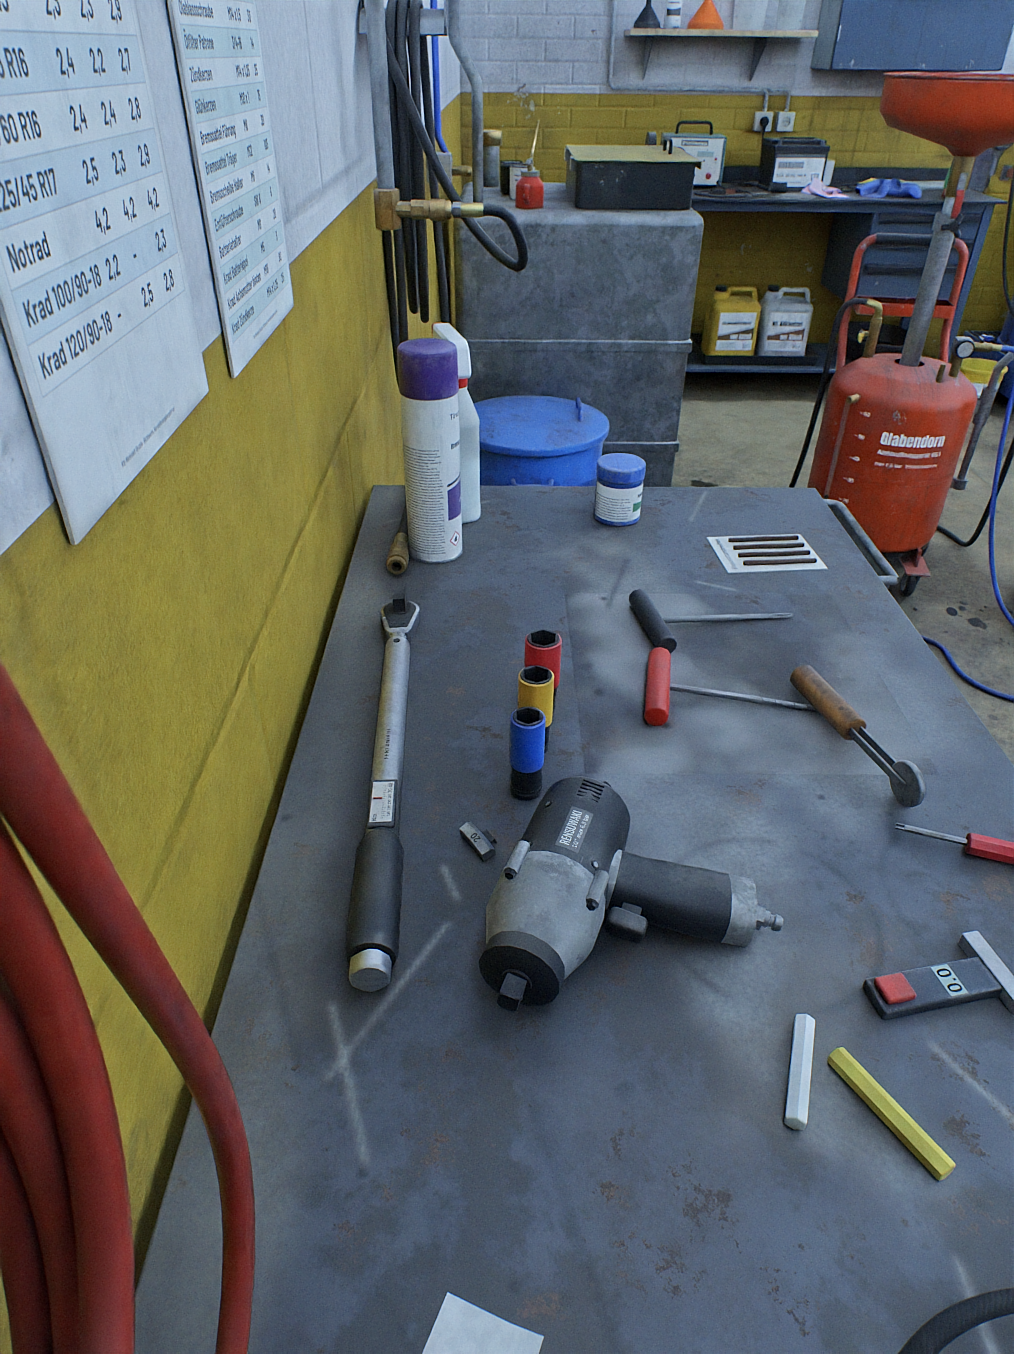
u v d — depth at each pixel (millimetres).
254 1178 473
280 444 751
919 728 794
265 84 682
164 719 493
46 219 354
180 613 517
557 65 3908
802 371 4146
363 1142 489
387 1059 529
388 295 1442
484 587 994
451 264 3329
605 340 2685
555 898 540
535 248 2536
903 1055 534
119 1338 234
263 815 702
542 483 2258
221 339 591
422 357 902
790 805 711
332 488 985
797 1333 418
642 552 1067
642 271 2573
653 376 2749
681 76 3934
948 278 3876
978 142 2095
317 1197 465
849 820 698
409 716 801
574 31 3838
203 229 554
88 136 390
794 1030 539
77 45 380
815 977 579
